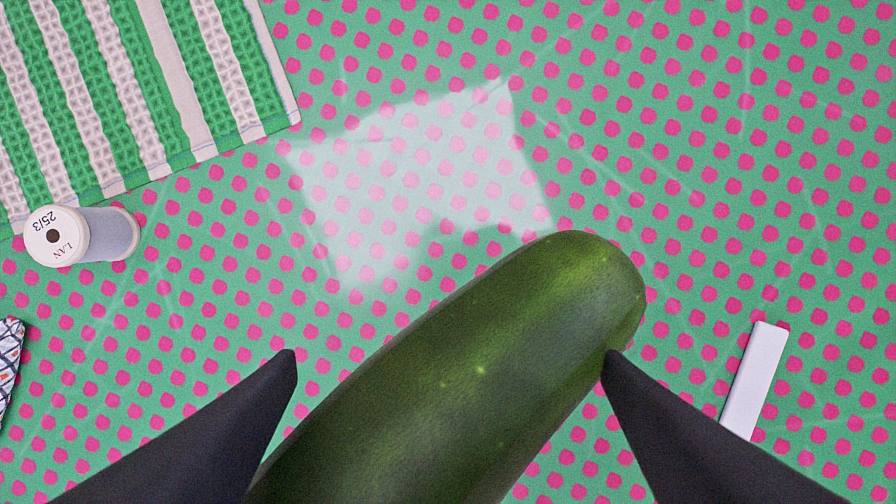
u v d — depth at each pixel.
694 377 0.296
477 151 0.297
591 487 0.301
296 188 0.302
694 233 0.293
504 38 0.294
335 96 0.300
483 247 0.299
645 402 0.088
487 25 0.295
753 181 0.291
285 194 0.303
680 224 0.294
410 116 0.298
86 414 0.312
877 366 0.292
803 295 0.292
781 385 0.294
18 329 0.302
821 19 0.287
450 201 0.299
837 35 0.287
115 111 0.303
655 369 0.297
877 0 0.285
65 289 0.310
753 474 0.064
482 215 0.298
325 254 0.303
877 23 0.286
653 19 0.291
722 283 0.294
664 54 0.291
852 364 0.292
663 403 0.084
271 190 0.303
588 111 0.294
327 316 0.304
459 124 0.297
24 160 0.306
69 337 0.311
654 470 0.083
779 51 0.288
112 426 0.312
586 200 0.295
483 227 0.298
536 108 0.295
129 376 0.310
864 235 0.290
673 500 0.076
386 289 0.302
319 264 0.303
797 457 0.295
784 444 0.295
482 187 0.298
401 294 0.302
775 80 0.289
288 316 0.305
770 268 0.292
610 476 0.300
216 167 0.304
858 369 0.292
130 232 0.299
